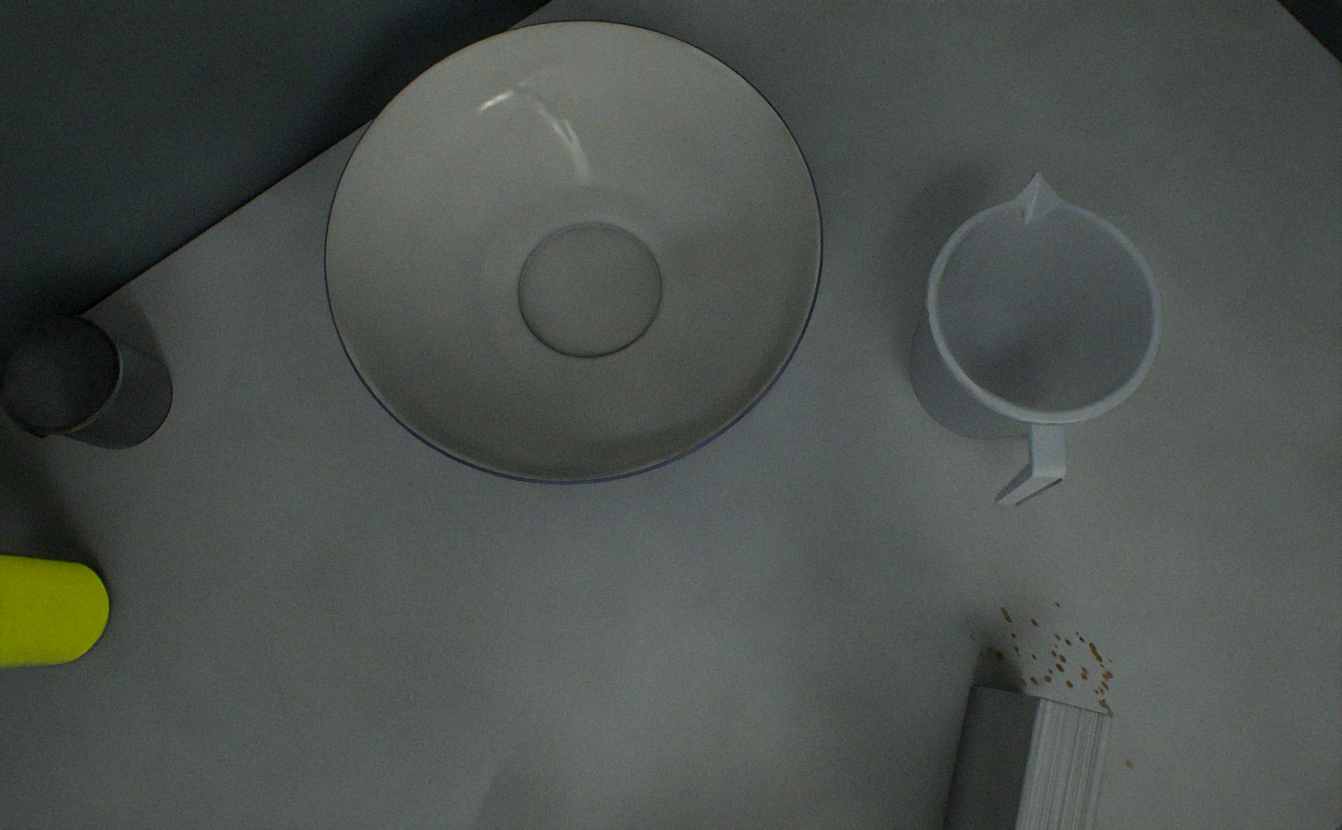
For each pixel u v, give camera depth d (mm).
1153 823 565
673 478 613
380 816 569
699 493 611
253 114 602
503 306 621
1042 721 458
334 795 572
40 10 459
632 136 624
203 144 595
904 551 602
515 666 588
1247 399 622
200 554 605
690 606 595
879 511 608
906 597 595
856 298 639
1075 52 679
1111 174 658
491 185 624
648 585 599
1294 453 613
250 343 636
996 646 588
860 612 594
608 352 624
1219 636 588
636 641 591
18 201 540
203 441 621
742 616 594
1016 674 584
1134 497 608
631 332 627
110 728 582
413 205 602
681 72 592
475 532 607
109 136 544
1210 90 672
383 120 568
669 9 690
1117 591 595
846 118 669
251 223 656
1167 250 645
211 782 574
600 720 581
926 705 581
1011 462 614
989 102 671
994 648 588
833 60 680
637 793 571
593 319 629
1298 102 669
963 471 613
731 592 597
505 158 623
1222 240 647
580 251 640
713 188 615
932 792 570
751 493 611
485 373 597
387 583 600
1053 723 458
